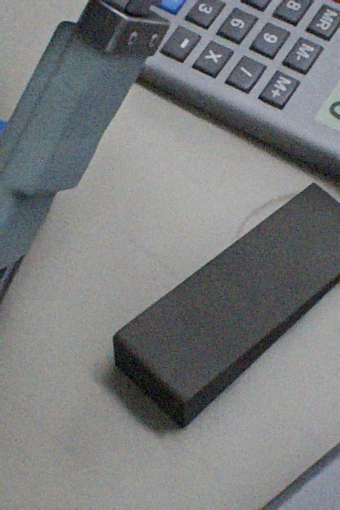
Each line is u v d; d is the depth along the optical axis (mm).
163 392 493
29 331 529
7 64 589
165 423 511
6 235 350
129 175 563
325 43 574
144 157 567
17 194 343
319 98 560
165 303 507
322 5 581
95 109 343
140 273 541
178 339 498
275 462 504
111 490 499
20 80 585
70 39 330
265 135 563
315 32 575
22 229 358
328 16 578
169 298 509
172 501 497
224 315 508
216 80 567
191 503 497
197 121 575
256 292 517
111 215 554
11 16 602
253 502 497
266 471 502
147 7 332
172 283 539
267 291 518
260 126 560
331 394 517
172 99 581
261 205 556
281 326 515
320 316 532
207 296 512
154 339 497
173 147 569
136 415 513
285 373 521
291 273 526
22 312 533
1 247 352
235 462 504
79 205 556
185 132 573
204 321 505
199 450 506
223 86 565
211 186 560
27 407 514
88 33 327
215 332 503
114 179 562
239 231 549
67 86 332
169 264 543
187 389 486
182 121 575
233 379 515
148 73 577
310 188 554
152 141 571
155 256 545
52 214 554
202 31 580
